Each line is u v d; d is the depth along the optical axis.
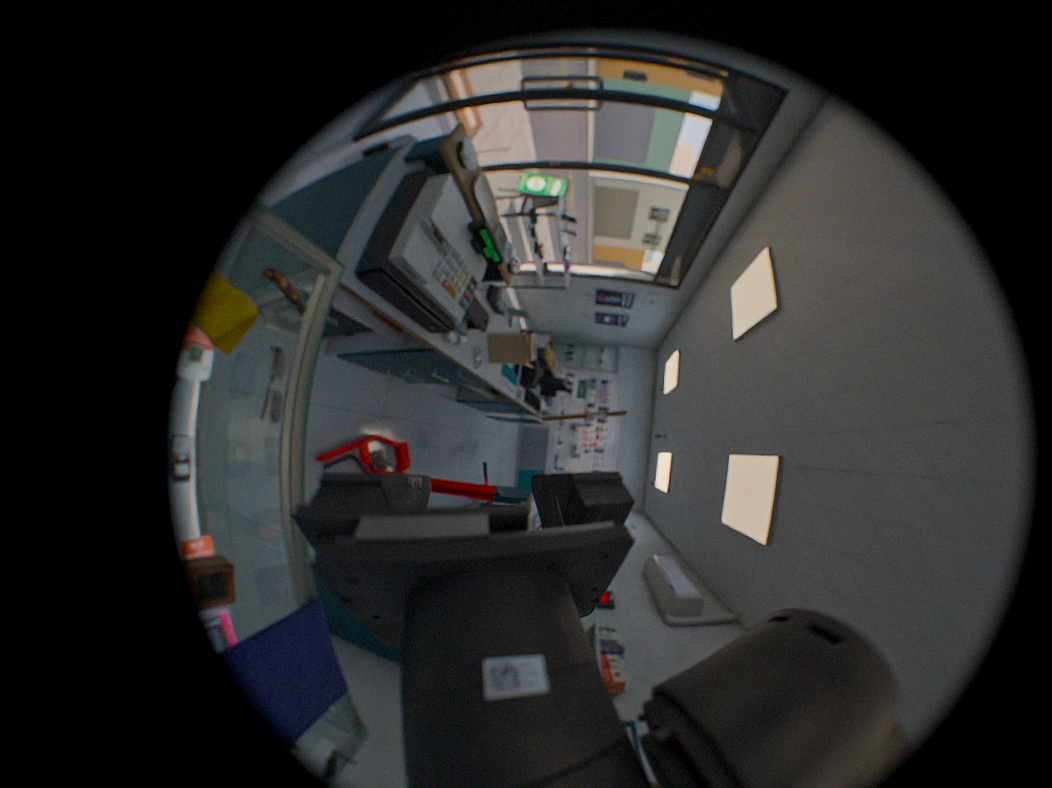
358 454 1.185
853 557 0.795
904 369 0.609
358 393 1.129
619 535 0.082
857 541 0.793
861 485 0.818
